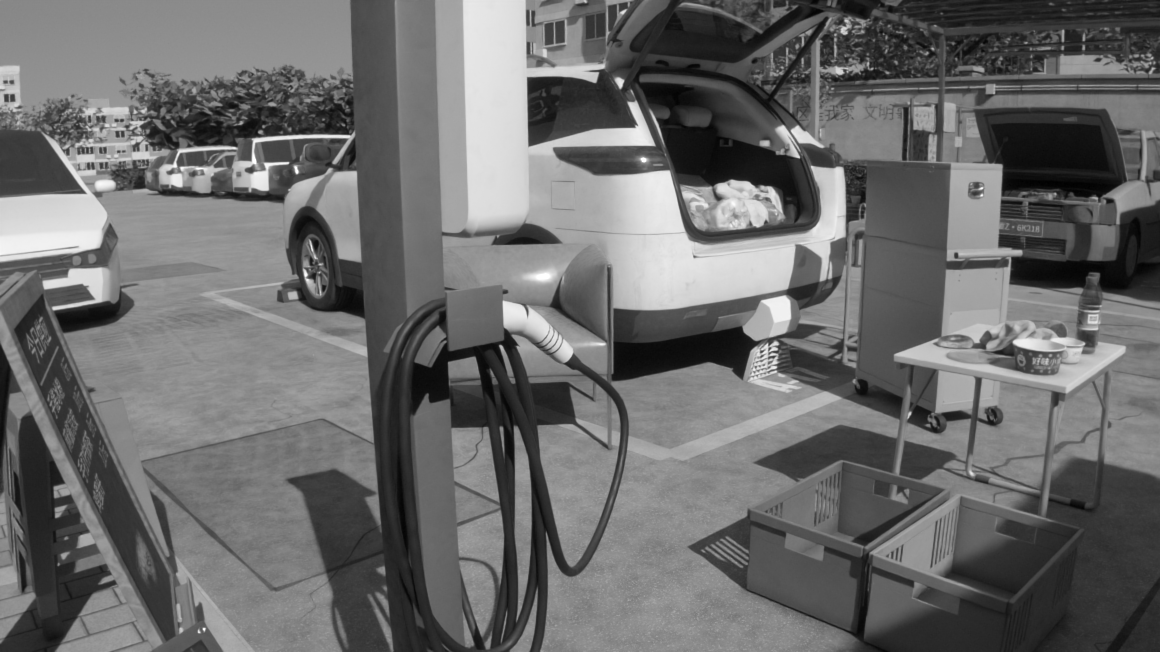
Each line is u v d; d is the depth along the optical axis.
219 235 12.597
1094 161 7.001
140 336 5.356
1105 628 1.872
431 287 1.068
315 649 1.895
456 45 0.991
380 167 1.047
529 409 1.093
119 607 2.036
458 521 2.604
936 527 2.069
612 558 2.358
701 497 2.771
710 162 5.083
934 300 3.300
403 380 0.972
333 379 4.274
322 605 2.094
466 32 0.978
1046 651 1.804
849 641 1.907
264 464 3.079
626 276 3.718
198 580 2.200
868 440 3.277
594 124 3.933
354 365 4.558
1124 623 1.885
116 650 1.842
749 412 3.667
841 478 2.427
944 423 3.302
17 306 1.354
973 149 11.748
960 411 3.609
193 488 2.837
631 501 2.749
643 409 3.734
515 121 1.040
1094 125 6.653
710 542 2.445
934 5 7.693
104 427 1.960
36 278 1.626
